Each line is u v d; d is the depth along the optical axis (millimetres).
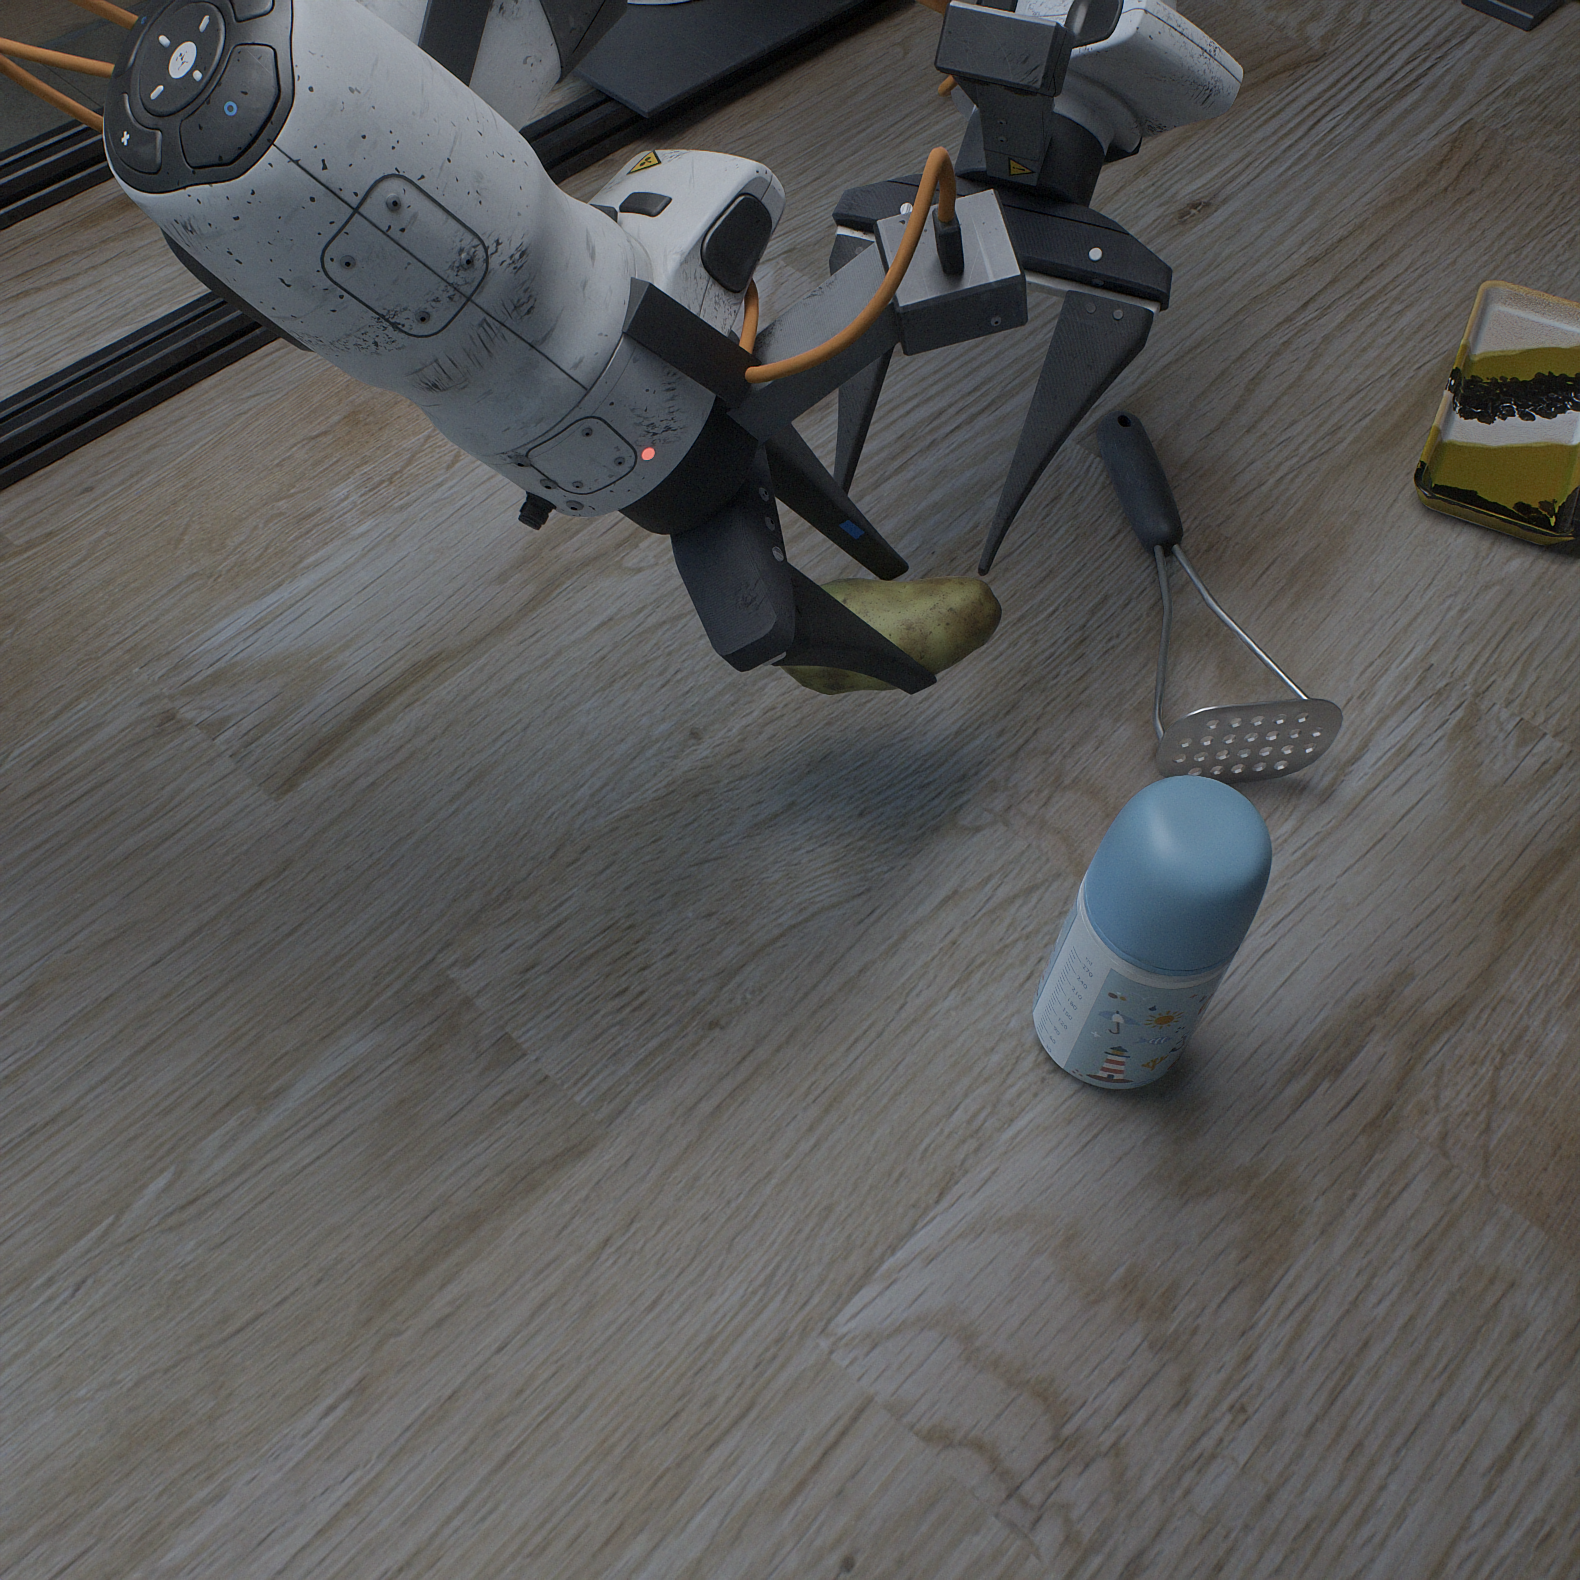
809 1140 619
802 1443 552
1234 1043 648
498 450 457
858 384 657
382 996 652
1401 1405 564
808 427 866
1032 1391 564
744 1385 563
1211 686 762
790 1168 612
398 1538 531
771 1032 646
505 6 442
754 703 749
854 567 804
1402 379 902
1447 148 1044
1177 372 901
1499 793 728
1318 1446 555
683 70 1014
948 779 725
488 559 801
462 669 757
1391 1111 632
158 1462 543
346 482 832
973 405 880
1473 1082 640
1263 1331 578
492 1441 550
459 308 404
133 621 771
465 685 752
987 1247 595
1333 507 838
